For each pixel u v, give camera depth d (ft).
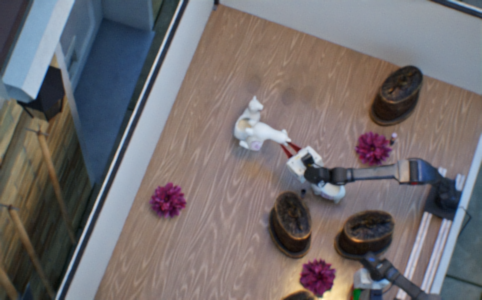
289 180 16.944
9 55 10.565
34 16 10.616
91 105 20.189
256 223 16.745
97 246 15.372
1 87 10.543
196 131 17.126
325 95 17.341
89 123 20.093
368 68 17.484
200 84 17.341
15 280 16.440
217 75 17.390
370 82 17.419
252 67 17.441
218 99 17.280
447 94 17.395
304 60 17.495
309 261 16.501
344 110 17.279
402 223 16.799
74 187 18.404
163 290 16.429
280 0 16.992
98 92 20.262
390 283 16.539
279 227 16.162
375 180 16.977
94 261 15.521
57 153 16.643
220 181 16.914
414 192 16.939
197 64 17.433
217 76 17.385
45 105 12.736
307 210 16.043
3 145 13.889
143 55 20.489
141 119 15.332
